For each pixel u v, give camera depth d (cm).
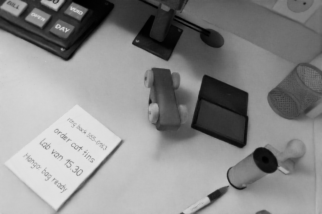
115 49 54.8
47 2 51.5
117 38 56.8
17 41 48.9
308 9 56.1
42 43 48.8
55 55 49.6
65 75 47.7
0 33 48.9
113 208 37.3
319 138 57.0
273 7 58.3
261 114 56.1
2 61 45.6
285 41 66.9
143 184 40.5
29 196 35.2
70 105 44.6
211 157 46.6
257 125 54.0
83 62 50.5
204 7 67.7
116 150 42.3
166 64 56.6
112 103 47.1
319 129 58.6
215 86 56.6
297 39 65.4
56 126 40.9
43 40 49.3
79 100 45.6
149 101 48.2
